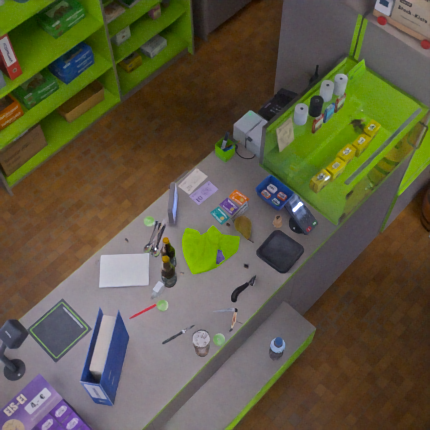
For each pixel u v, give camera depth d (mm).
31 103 3913
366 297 3793
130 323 2718
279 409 3479
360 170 2727
